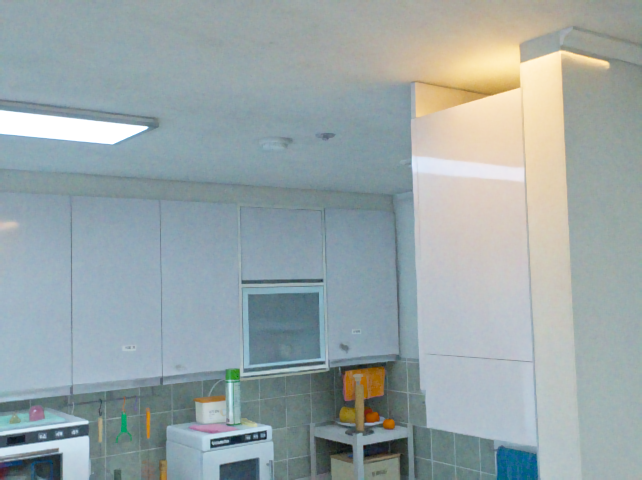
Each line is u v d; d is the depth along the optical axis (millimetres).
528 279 1591
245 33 1496
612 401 1559
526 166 1597
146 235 3292
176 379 3347
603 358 1551
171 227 3363
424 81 1883
